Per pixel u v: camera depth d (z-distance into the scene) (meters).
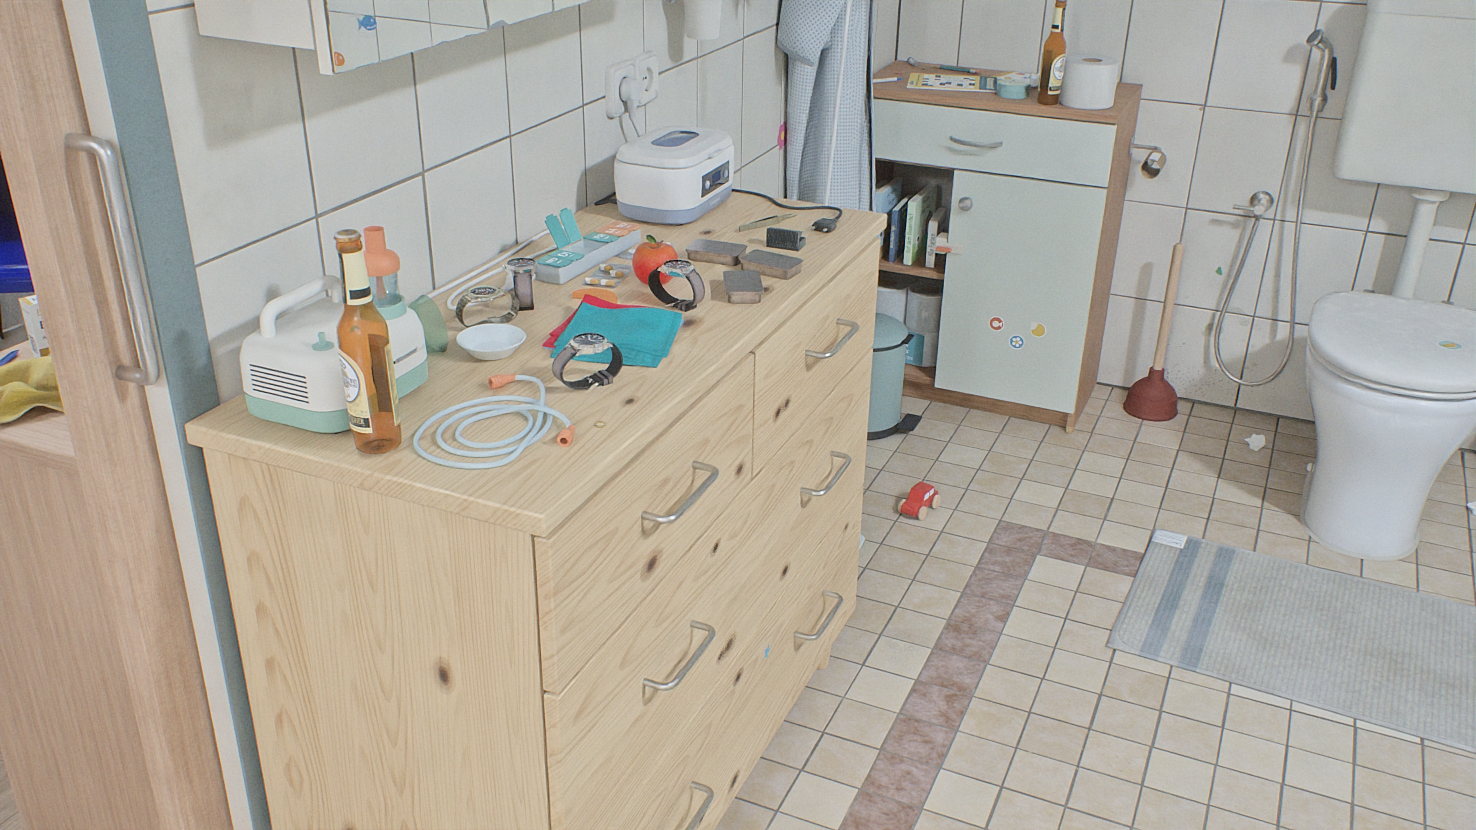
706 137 2.040
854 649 2.478
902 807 2.109
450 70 1.701
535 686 1.351
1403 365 2.572
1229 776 2.189
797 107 2.745
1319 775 2.196
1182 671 2.437
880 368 3.153
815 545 2.082
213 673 1.543
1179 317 3.389
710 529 1.649
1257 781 2.180
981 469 3.116
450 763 1.458
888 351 3.140
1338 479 2.767
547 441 1.369
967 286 3.223
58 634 1.719
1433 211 2.969
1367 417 2.618
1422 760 2.237
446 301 1.713
